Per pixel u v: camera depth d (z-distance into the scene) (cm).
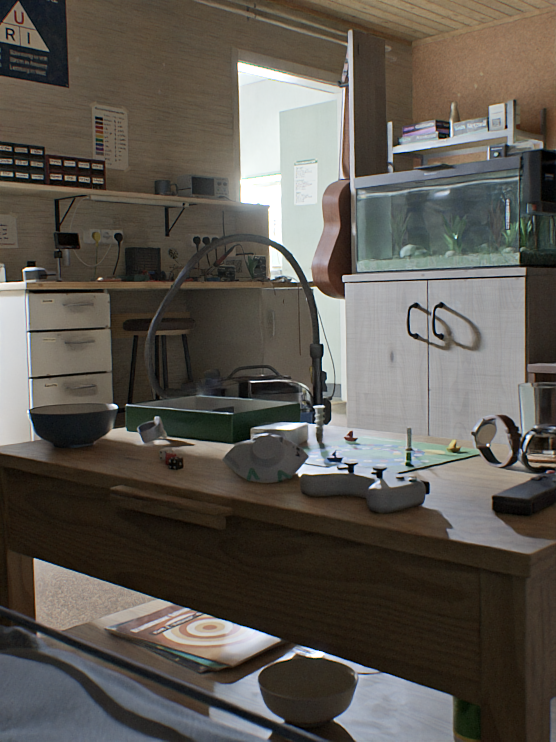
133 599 209.1
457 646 91.4
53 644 154.8
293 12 540.2
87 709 59.6
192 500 114.4
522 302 260.2
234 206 476.6
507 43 578.0
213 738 55.9
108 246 450.2
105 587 218.3
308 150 618.2
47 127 423.1
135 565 127.0
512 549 85.2
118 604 205.9
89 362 373.5
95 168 411.4
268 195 727.5
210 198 472.5
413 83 627.9
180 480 121.1
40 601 209.1
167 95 473.6
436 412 282.7
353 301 302.1
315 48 555.4
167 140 474.7
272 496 110.2
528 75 569.7
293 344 462.7
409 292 286.5
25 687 62.8
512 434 122.4
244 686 136.4
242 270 490.6
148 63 464.0
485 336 269.1
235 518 112.4
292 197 631.0
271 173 723.7
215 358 471.0
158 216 472.2
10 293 360.1
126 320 422.0
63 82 427.7
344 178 318.1
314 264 312.2
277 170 720.0
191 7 483.3
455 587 91.1
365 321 299.2
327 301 615.8
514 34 574.3
